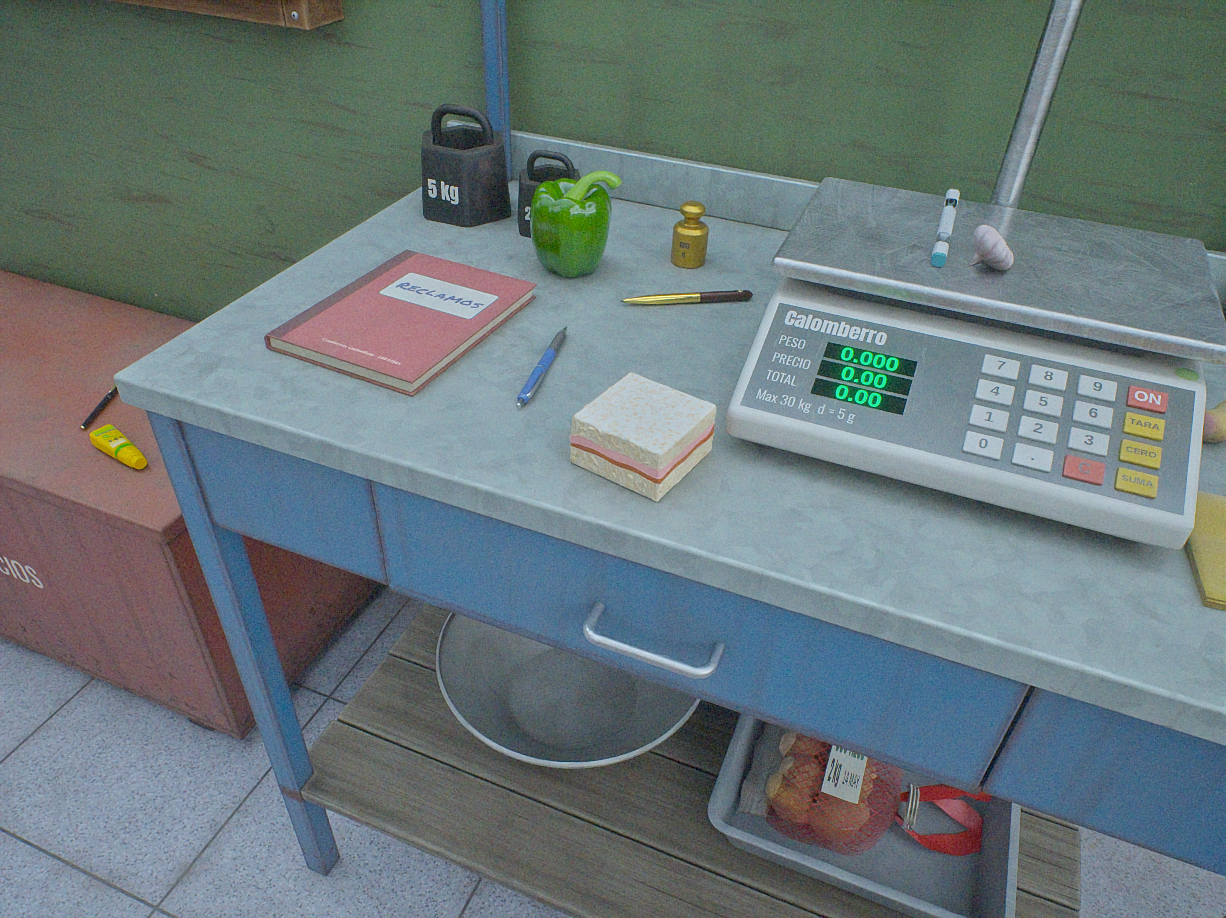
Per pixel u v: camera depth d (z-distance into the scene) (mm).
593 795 1176
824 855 1119
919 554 626
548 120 1116
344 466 717
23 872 1294
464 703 1182
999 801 1143
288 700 1084
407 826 1133
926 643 588
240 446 783
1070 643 566
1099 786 623
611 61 1043
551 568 706
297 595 1473
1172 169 889
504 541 710
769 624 648
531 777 1194
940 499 675
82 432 1299
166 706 1475
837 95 970
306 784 1175
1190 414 637
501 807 1158
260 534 852
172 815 1371
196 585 1238
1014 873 1038
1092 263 736
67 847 1326
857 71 948
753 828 1144
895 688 636
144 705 1526
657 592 675
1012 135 803
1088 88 877
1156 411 640
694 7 975
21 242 1659
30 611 1467
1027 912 1074
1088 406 647
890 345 698
